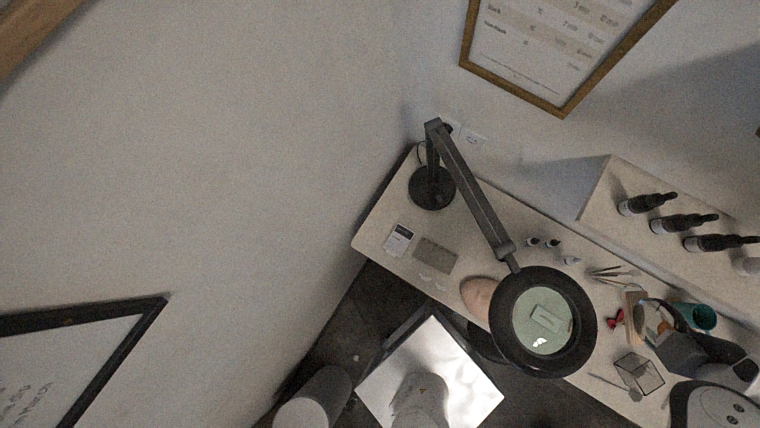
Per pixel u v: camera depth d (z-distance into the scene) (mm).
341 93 524
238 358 744
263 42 329
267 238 561
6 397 278
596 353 879
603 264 936
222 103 324
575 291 463
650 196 451
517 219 963
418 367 953
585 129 527
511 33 425
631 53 365
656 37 334
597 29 355
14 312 252
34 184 220
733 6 276
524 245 931
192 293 449
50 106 206
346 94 540
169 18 240
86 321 301
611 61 372
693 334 457
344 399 1397
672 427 313
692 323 813
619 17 330
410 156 1005
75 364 326
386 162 986
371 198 1054
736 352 424
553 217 972
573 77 434
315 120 497
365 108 638
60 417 345
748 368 374
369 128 713
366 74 566
